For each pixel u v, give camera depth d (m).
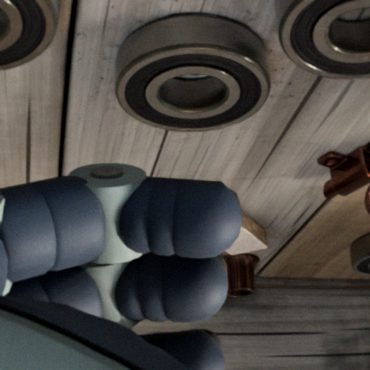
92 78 0.327
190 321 0.105
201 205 0.093
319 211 0.492
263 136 0.385
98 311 0.102
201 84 0.326
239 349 0.647
